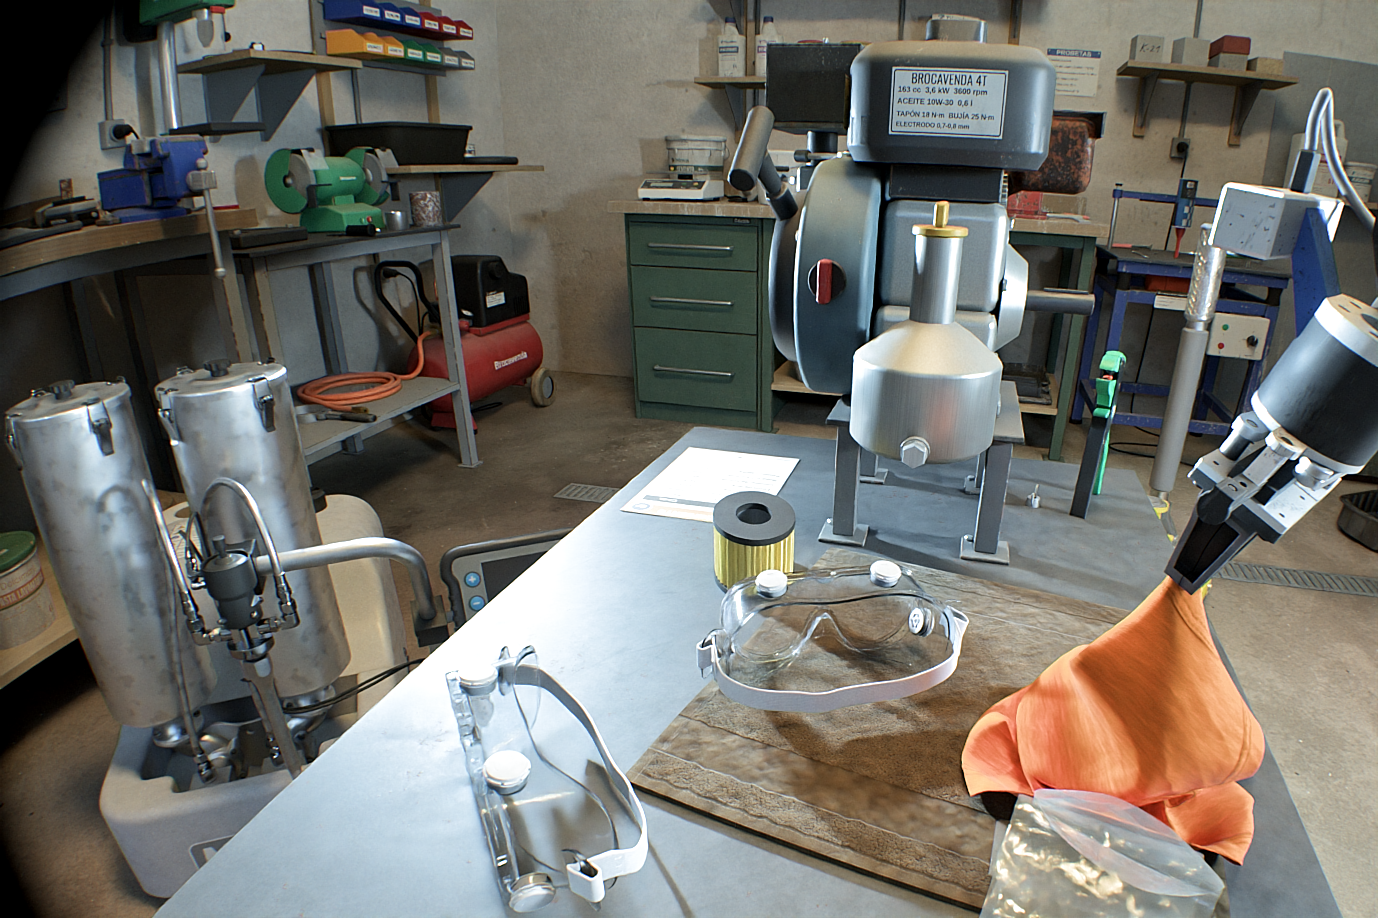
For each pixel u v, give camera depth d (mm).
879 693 498
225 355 2173
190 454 847
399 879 370
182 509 1617
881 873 385
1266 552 2179
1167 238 2955
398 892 362
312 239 1862
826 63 713
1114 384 783
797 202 669
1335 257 2887
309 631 996
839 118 732
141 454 867
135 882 995
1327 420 289
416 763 447
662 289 2883
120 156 1712
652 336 2970
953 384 557
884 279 662
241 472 874
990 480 693
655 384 3051
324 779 429
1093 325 3107
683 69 3137
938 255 557
